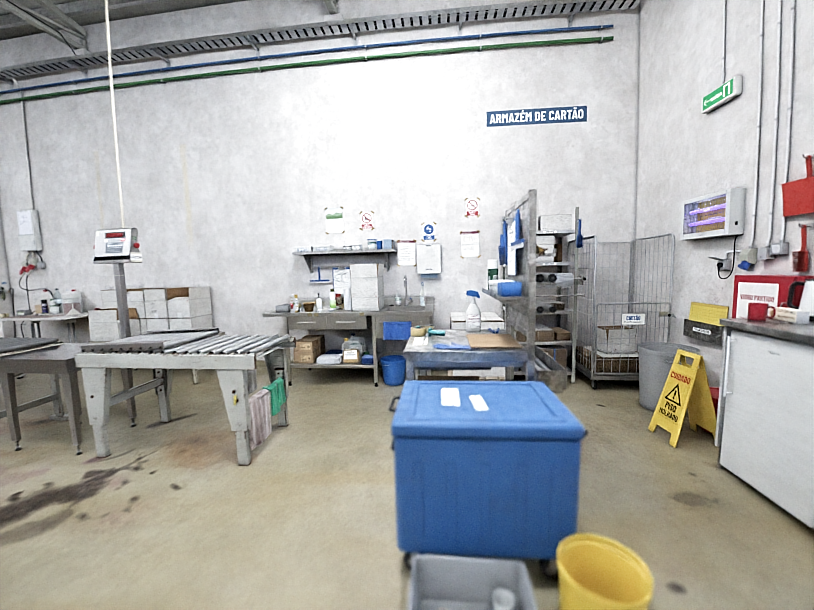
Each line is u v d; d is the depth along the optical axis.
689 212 2.801
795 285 1.811
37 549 1.482
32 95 4.397
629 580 1.066
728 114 2.505
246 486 1.951
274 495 1.867
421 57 3.856
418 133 3.948
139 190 4.376
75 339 4.330
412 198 4.033
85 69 4.277
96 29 4.212
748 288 2.199
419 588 1.234
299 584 1.317
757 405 1.703
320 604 1.233
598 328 3.554
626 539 1.487
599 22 3.628
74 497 1.853
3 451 2.357
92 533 1.585
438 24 3.800
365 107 3.978
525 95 3.786
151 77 4.203
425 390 1.589
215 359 2.104
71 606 1.216
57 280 4.643
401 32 3.849
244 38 3.840
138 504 1.798
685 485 1.836
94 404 2.238
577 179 3.823
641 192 3.676
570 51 3.690
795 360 1.508
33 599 1.239
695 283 2.905
